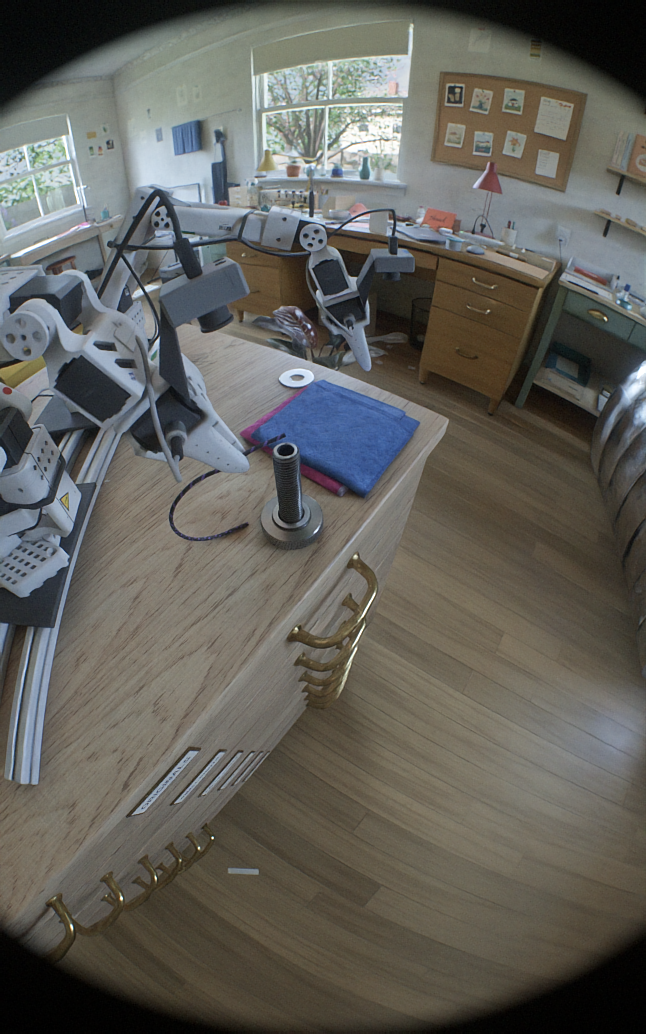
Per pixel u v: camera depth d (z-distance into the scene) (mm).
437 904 581
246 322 2285
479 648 1032
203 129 1838
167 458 151
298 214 260
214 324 147
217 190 2214
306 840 706
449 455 1523
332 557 300
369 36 899
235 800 763
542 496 1405
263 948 501
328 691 587
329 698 673
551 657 1002
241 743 420
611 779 738
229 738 354
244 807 753
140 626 257
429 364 1697
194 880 610
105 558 291
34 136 1491
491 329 1373
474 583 1166
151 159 2259
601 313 1145
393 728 896
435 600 1131
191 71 1390
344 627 340
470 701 935
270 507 311
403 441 375
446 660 1013
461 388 1846
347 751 858
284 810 755
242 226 246
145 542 303
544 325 1828
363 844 701
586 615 1083
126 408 155
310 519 305
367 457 350
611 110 697
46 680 217
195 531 311
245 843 692
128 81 1551
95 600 267
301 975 452
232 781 539
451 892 600
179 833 426
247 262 1833
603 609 1094
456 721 902
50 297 116
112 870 249
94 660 237
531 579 1173
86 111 1659
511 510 1354
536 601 1123
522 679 966
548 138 998
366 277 290
